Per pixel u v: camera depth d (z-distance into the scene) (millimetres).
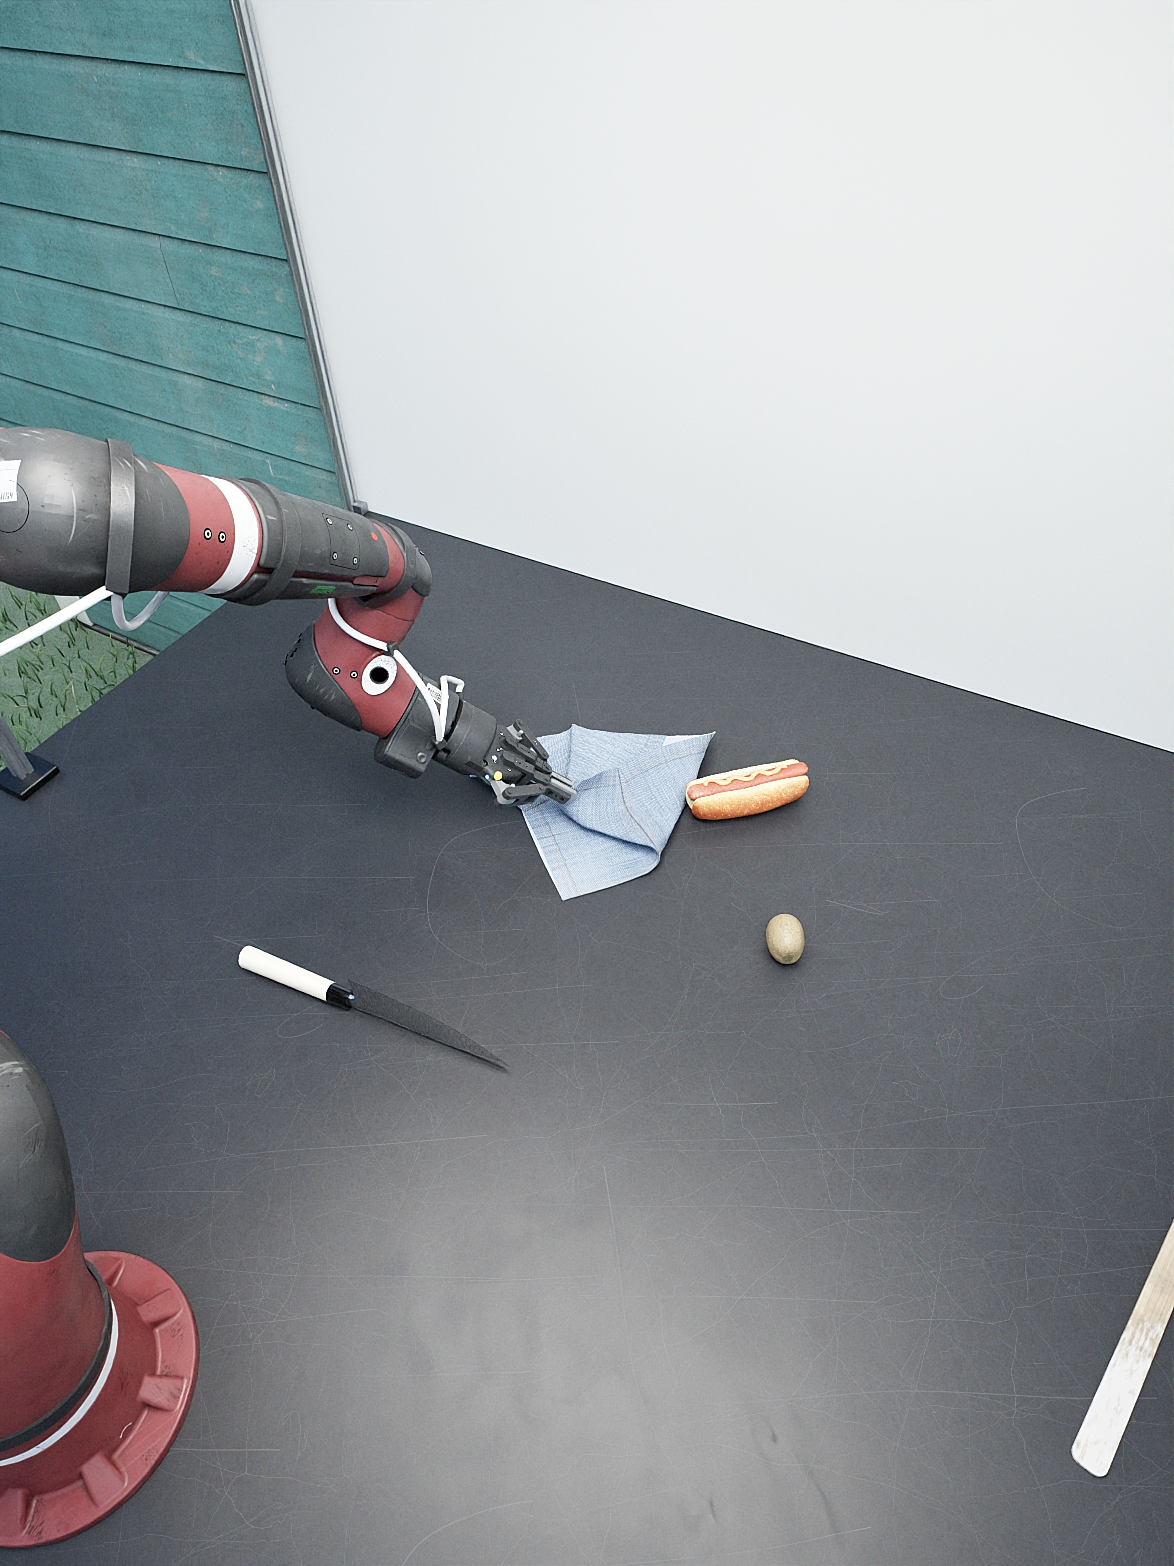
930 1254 874
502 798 1122
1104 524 1136
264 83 1302
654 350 1277
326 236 1417
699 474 1362
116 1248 904
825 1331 836
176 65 1445
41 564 641
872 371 1156
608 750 1278
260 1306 866
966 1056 1001
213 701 1414
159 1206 929
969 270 1040
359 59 1224
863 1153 938
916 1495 757
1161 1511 745
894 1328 836
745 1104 975
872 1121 958
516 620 1516
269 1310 864
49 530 627
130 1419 792
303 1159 954
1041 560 1200
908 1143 942
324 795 1281
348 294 1464
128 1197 936
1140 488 1093
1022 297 1031
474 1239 898
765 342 1198
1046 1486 758
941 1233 886
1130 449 1073
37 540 629
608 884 1162
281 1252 896
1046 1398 797
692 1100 980
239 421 1877
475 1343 840
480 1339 842
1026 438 1119
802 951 1064
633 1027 1037
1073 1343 823
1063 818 1208
